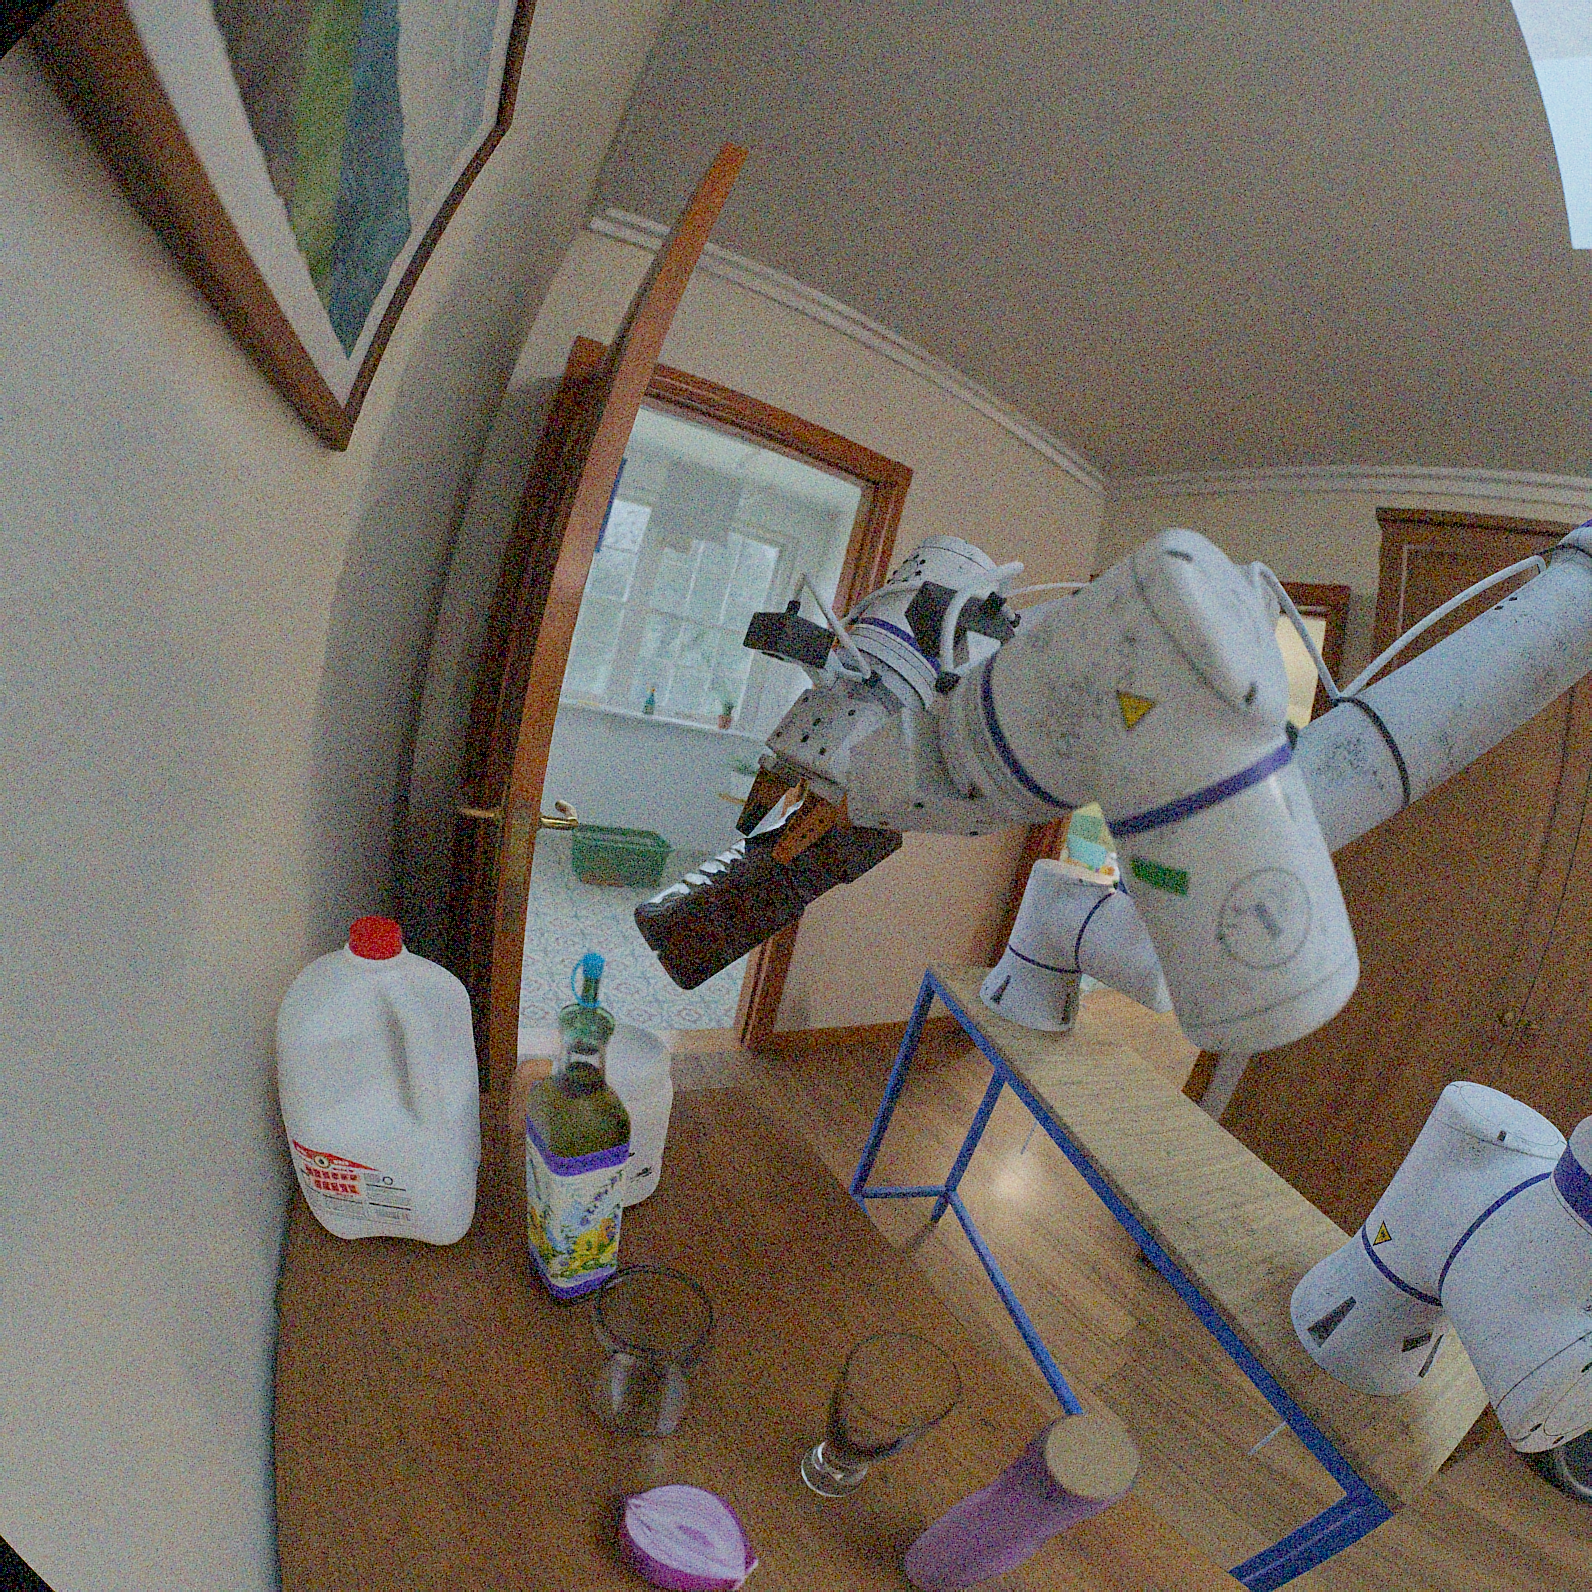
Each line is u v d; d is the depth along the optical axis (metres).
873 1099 2.010
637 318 0.613
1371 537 1.409
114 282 0.057
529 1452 0.213
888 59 0.610
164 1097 0.172
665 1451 0.246
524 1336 0.303
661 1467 0.232
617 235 1.221
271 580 0.287
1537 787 0.716
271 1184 0.303
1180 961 0.246
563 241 1.018
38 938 0.093
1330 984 0.205
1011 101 0.658
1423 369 0.839
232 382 0.156
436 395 0.577
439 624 1.352
